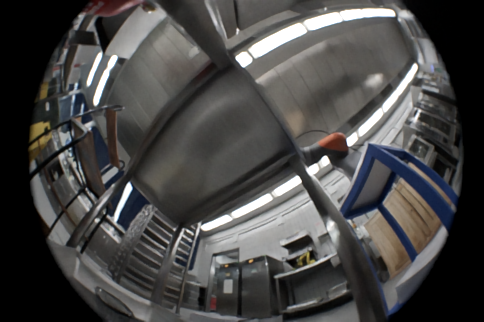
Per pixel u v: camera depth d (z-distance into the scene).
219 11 0.165
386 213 0.353
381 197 0.422
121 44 0.182
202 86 0.374
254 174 0.513
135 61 1.977
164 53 2.036
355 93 2.407
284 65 2.285
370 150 0.297
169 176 0.521
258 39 1.849
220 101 0.398
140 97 2.445
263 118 0.422
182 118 0.417
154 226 0.853
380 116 2.334
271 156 0.481
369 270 0.065
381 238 0.715
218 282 1.662
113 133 0.669
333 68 2.204
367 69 2.026
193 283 2.091
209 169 0.503
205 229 4.101
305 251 1.639
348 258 0.108
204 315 0.378
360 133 2.605
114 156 0.757
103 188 0.435
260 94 0.355
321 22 1.489
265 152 0.474
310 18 1.486
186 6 0.052
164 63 2.154
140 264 0.496
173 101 0.324
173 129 0.433
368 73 2.075
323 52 2.053
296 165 0.381
